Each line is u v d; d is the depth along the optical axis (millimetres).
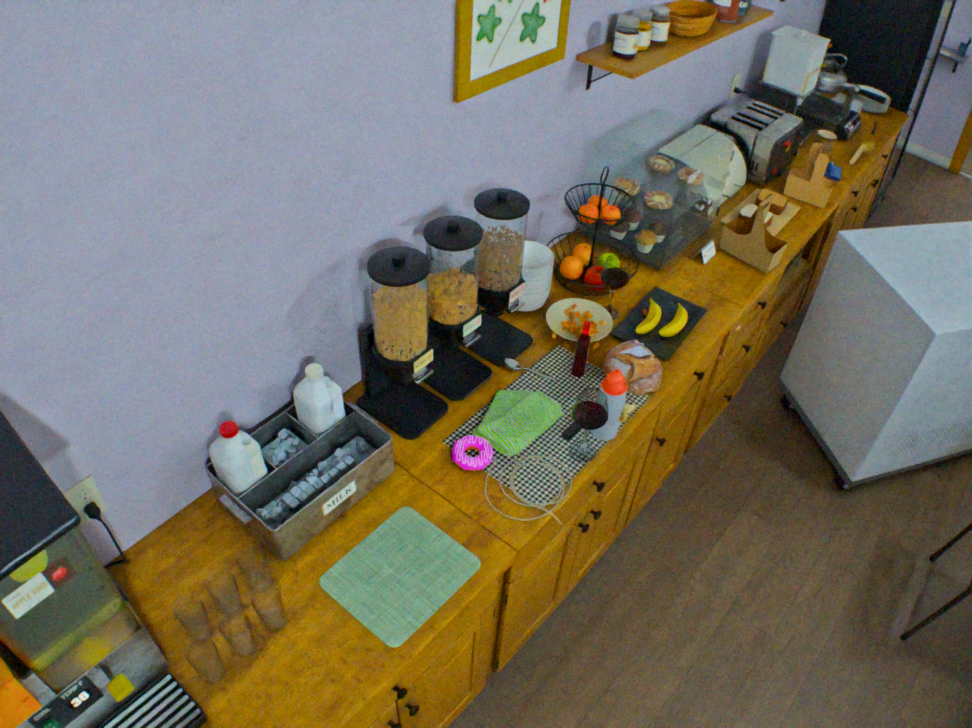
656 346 2206
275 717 1366
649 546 2764
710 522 2851
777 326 3275
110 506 1525
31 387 1236
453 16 1640
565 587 2377
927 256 2645
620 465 2173
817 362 2985
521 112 2044
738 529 2829
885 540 2794
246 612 1530
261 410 1789
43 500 940
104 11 1019
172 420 1565
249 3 1220
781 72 3160
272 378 1766
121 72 1098
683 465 3059
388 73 1576
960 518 2873
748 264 2552
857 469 2801
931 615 2327
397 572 1624
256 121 1367
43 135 1043
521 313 2297
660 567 2697
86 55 1034
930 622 2345
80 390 1330
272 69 1334
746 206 2747
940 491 2980
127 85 1118
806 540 2794
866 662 2405
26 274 1131
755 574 2679
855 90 3300
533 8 1828
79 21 996
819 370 2978
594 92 2301
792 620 2536
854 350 2739
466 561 1653
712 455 3103
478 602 1731
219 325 1548
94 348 1315
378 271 1641
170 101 1199
